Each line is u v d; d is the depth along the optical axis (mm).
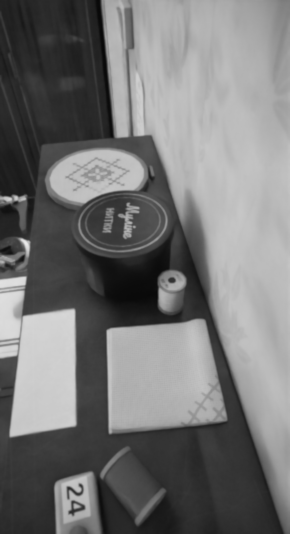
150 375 306
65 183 496
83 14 1721
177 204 457
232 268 269
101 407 289
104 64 2415
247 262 236
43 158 563
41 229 444
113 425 272
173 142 432
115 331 337
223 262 290
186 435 273
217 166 274
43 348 328
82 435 275
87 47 1830
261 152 194
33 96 1970
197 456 263
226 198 262
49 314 354
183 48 329
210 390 290
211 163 288
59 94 1983
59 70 1891
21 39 1759
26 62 1838
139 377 305
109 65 1770
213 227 306
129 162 532
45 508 243
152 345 326
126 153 550
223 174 262
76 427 279
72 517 226
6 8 1657
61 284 381
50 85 1940
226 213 266
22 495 248
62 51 1826
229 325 295
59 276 389
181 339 330
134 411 284
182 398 290
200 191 334
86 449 268
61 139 2185
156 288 366
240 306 261
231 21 212
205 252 344
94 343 331
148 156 561
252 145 204
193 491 248
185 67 331
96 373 310
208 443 269
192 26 292
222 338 322
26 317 352
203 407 281
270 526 233
